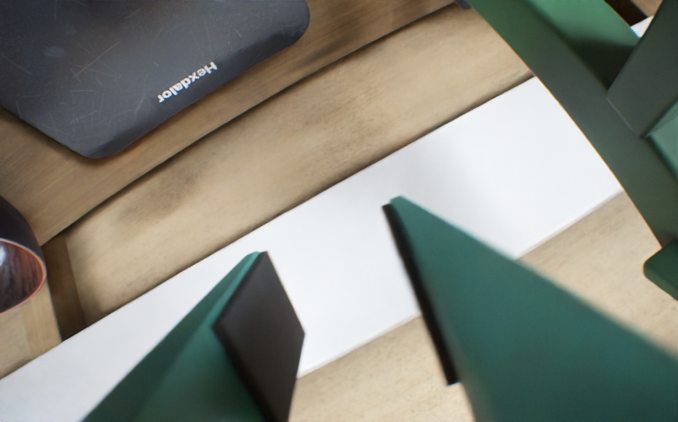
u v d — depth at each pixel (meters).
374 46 0.362
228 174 0.356
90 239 0.371
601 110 0.135
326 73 0.364
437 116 0.331
